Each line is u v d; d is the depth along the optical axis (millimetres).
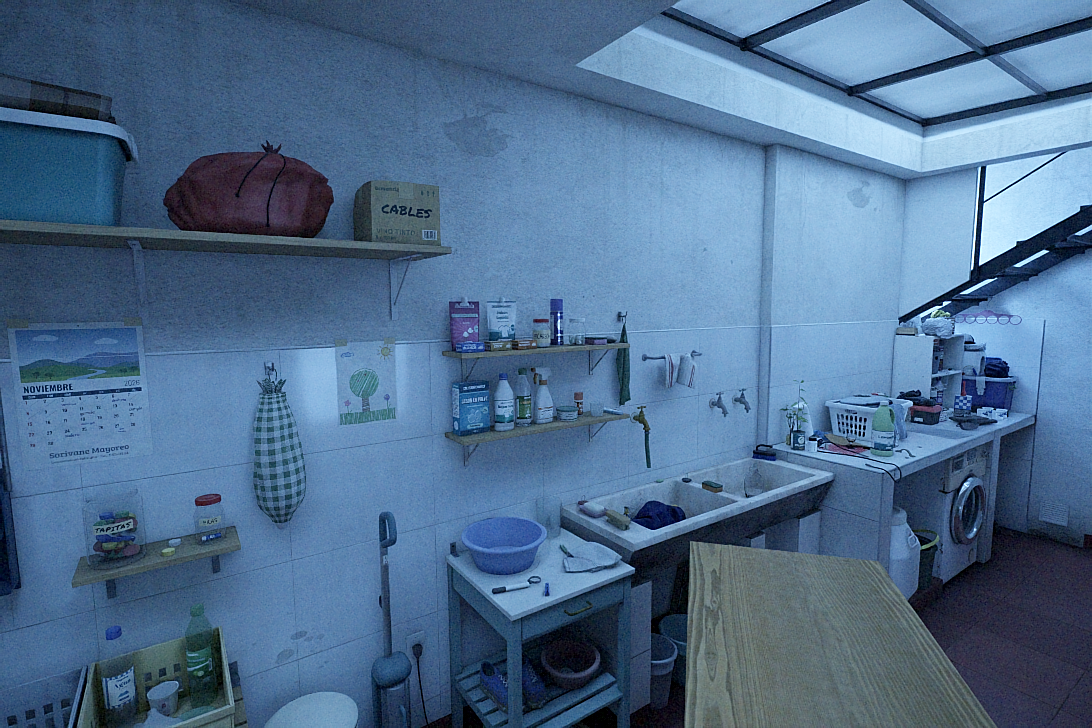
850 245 3615
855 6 2275
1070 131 3138
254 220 1477
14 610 1442
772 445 3270
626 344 2387
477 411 2077
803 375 3409
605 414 2432
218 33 1597
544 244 2311
